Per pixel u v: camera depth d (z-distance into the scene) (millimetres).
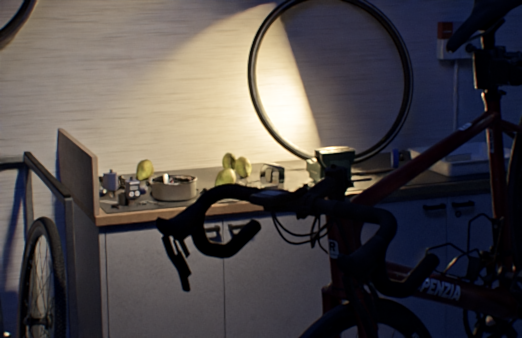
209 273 4126
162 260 4061
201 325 4150
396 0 4863
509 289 2620
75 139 4250
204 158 4705
